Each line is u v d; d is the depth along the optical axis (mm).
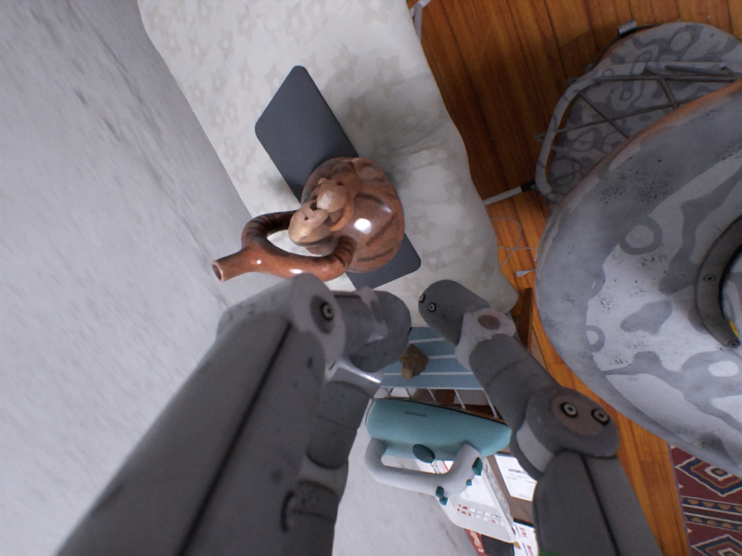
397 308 91
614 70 639
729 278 178
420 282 422
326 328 52
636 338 234
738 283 169
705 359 215
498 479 722
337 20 315
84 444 352
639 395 254
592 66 735
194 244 507
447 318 100
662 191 188
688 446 255
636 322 228
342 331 58
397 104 324
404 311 92
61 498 328
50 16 414
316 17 325
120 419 383
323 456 84
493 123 1025
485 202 1137
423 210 369
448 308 100
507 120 1001
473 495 796
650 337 228
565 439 60
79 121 417
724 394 220
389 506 731
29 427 321
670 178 183
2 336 321
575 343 264
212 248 530
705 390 225
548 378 74
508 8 868
